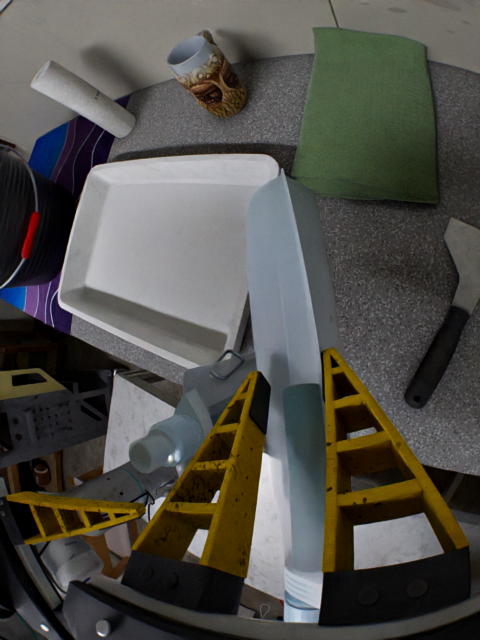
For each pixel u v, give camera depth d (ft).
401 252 1.038
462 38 0.596
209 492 0.294
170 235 1.521
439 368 0.897
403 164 0.955
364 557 1.549
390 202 1.052
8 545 0.308
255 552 1.920
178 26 1.089
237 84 1.186
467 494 2.947
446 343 0.893
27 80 1.441
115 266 1.710
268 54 1.278
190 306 1.450
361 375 1.101
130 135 1.744
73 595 0.165
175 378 1.497
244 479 0.264
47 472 6.625
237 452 0.273
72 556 1.111
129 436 2.497
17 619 0.331
